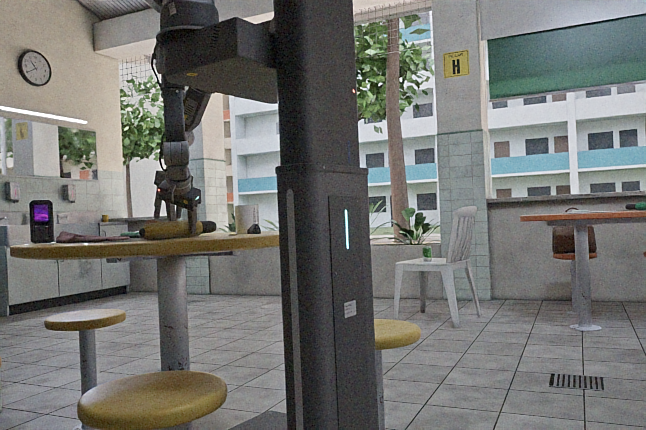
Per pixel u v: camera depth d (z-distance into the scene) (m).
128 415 1.022
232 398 2.501
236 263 6.024
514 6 4.881
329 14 1.223
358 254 1.252
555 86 4.780
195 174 6.214
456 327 3.827
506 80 4.947
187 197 1.532
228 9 6.010
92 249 1.343
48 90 6.225
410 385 2.578
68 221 6.381
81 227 5.991
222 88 1.359
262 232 1.943
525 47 4.877
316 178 1.137
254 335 3.858
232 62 1.141
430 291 5.139
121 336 4.027
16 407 2.507
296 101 1.147
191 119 1.718
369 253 1.296
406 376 2.724
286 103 1.161
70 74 6.507
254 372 2.915
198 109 1.707
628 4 4.515
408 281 5.225
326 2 1.216
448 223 5.043
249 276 5.957
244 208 1.866
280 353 3.305
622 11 4.533
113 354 3.468
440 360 2.992
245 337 3.805
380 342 1.562
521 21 4.858
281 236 1.162
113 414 1.027
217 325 4.294
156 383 1.218
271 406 2.371
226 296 5.951
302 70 1.146
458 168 4.999
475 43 4.929
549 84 4.800
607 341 3.250
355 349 1.227
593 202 4.634
